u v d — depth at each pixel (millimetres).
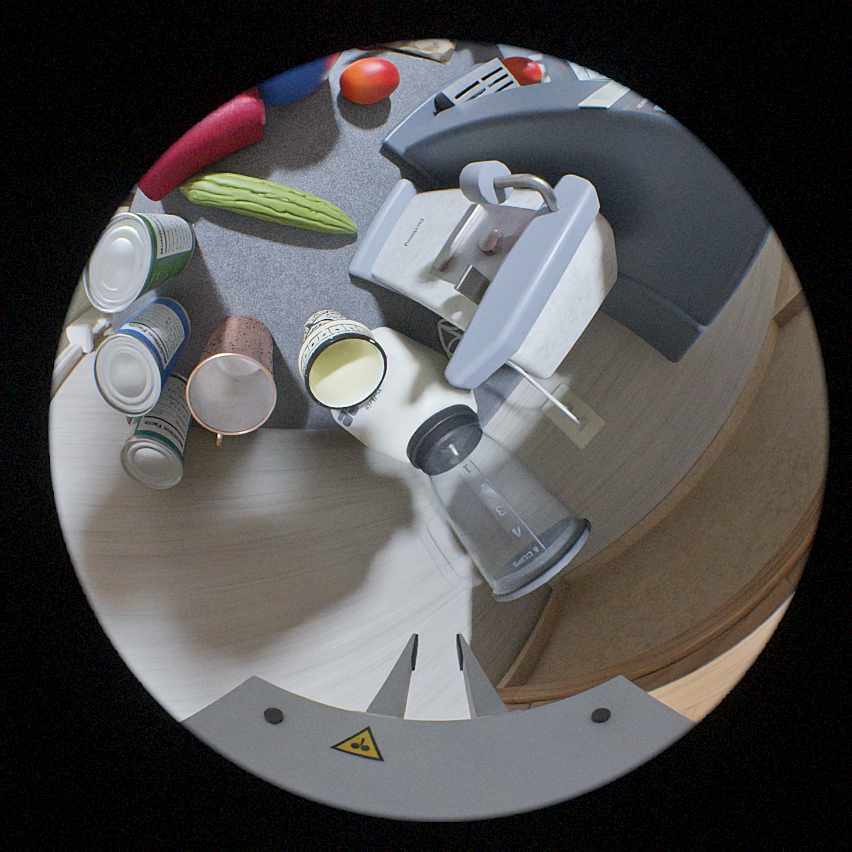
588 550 329
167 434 106
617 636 124
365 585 220
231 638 87
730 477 124
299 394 283
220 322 150
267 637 112
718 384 177
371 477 367
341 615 175
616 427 313
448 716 115
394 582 243
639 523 267
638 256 94
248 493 212
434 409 271
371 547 267
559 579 348
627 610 148
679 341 130
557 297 98
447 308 131
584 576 319
